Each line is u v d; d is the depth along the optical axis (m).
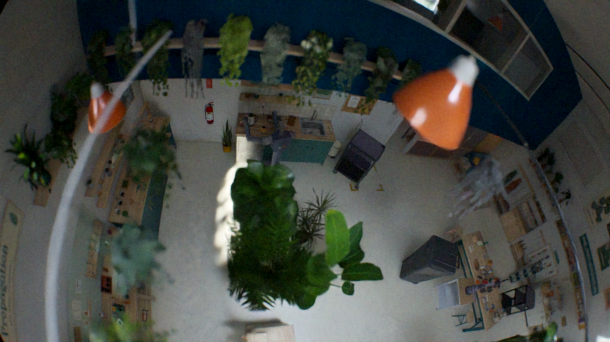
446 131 1.048
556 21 1.343
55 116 0.921
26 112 0.553
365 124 4.998
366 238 4.390
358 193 4.992
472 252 4.006
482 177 1.537
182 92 3.386
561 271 3.479
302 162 5.029
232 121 4.268
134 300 1.836
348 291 2.751
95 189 1.756
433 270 3.180
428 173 6.205
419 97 1.063
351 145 4.318
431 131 1.069
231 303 2.979
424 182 5.914
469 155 6.525
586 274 2.457
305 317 3.187
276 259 2.532
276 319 3.042
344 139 5.347
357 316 3.403
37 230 0.738
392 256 4.305
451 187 6.213
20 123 0.496
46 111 0.845
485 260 3.984
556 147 4.193
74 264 1.240
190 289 2.873
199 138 4.450
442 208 5.556
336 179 5.037
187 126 4.087
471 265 3.794
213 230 3.580
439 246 3.317
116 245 0.804
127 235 0.852
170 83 3.150
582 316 1.980
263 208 2.394
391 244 4.466
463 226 5.427
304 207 4.400
